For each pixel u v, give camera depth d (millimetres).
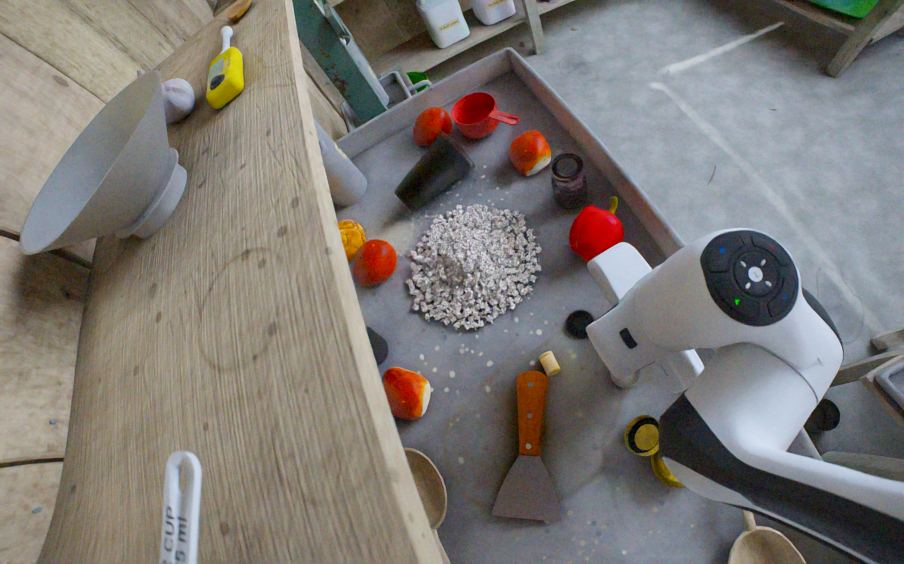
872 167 1223
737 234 233
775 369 235
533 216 688
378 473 158
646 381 526
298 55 360
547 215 679
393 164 852
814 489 156
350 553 147
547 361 563
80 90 401
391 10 2009
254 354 205
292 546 156
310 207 235
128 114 296
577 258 631
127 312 272
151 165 254
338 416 174
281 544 158
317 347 193
